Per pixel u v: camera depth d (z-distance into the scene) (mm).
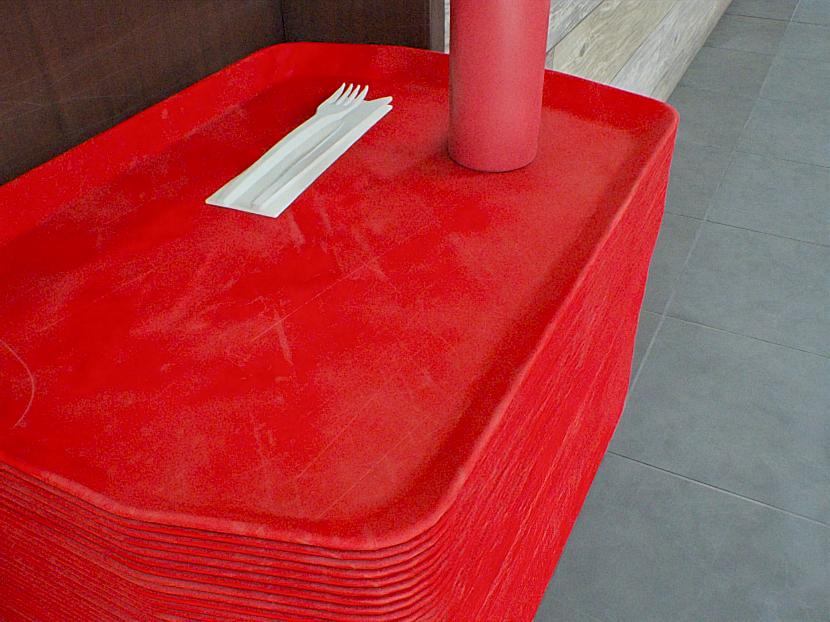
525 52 412
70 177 440
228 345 334
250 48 652
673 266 1258
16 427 298
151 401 308
